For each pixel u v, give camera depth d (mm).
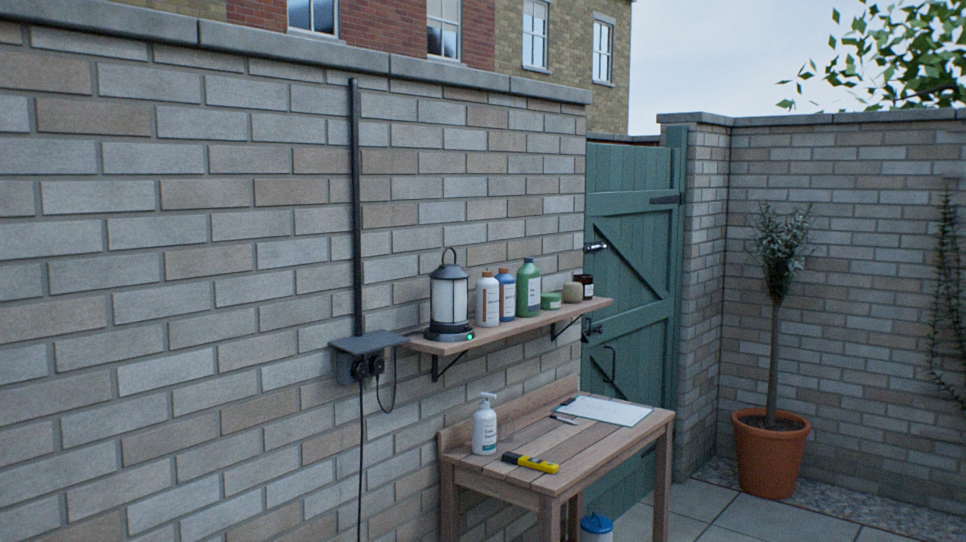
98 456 1423
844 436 3934
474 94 2261
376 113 1936
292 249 1755
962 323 3541
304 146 1762
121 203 1416
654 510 2685
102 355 1412
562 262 2776
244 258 1649
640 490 3721
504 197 2443
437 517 2295
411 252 2099
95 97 1365
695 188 3803
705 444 4258
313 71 1759
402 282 2075
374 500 2058
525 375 2634
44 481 1347
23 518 1324
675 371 3904
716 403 4352
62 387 1359
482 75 2244
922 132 3562
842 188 3814
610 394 3350
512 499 2095
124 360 1453
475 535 2470
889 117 3620
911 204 3626
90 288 1384
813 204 3906
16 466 1311
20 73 1259
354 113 1849
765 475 3787
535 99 2538
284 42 1655
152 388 1500
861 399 3863
